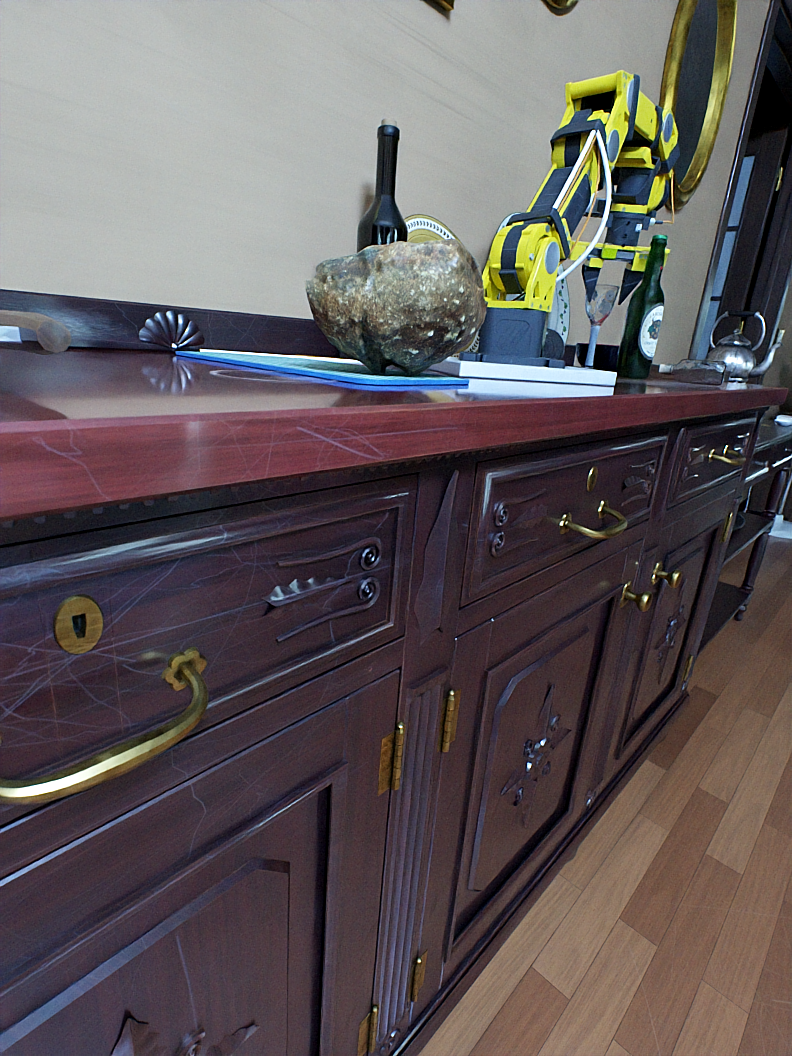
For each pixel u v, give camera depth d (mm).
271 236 779
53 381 309
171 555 270
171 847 327
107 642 264
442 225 1007
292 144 765
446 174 987
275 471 271
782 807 1249
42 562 232
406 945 600
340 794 428
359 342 458
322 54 761
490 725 626
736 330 1935
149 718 292
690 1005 851
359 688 421
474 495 459
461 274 420
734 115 1850
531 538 551
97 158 608
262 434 260
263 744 359
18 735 246
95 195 616
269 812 376
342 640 386
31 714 247
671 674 1241
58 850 276
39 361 426
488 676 560
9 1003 287
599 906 993
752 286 3180
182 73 645
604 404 524
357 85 812
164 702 296
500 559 521
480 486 462
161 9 613
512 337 707
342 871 461
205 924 368
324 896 474
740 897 1030
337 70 783
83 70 579
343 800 432
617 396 544
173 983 362
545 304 715
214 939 379
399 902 553
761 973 904
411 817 529
